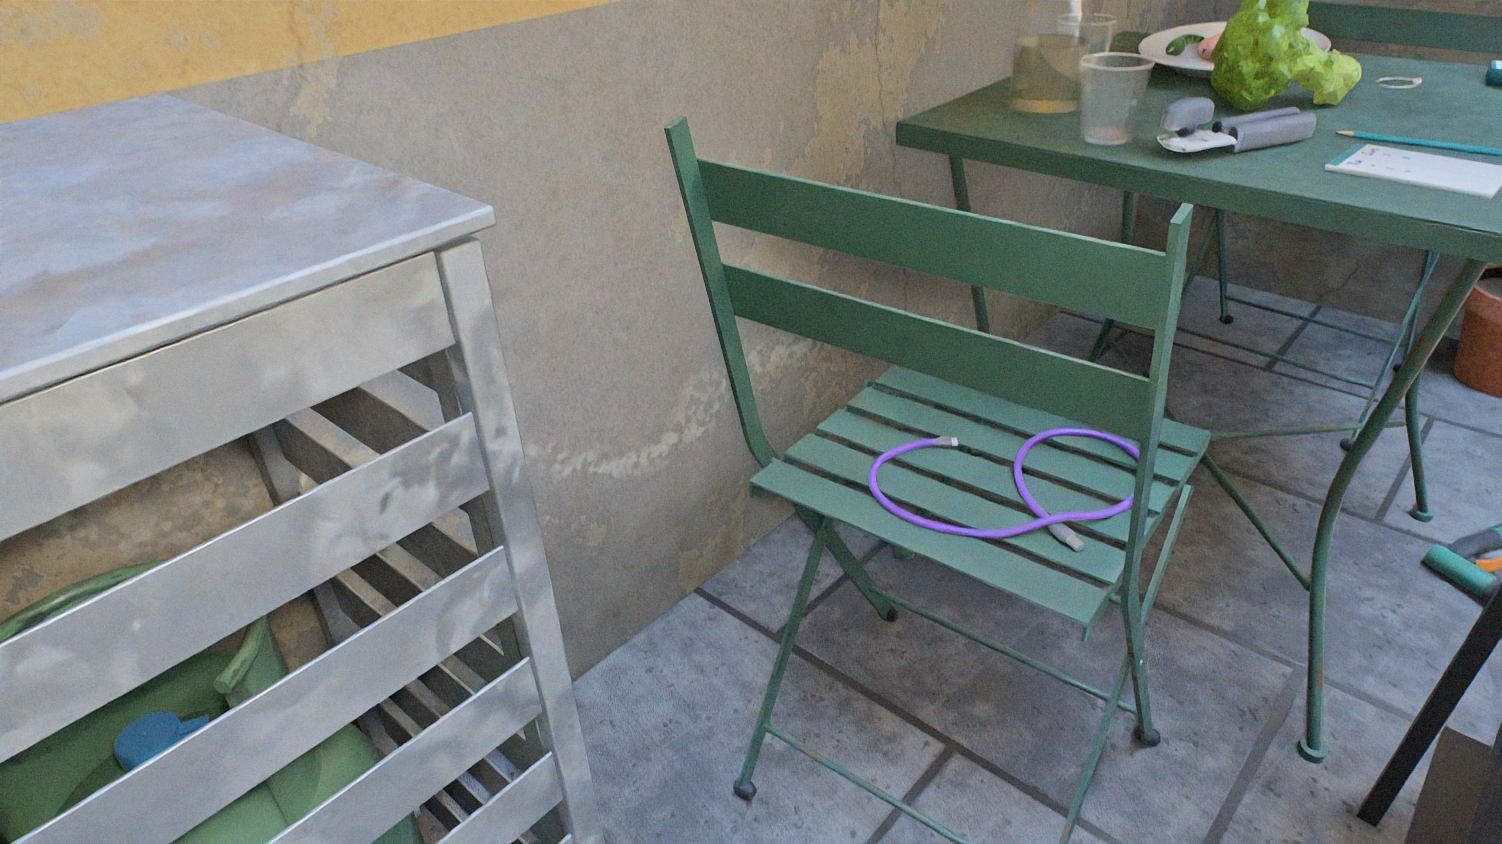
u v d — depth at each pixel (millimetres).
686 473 1449
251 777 519
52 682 424
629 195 1178
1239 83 1179
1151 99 1275
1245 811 1188
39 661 417
